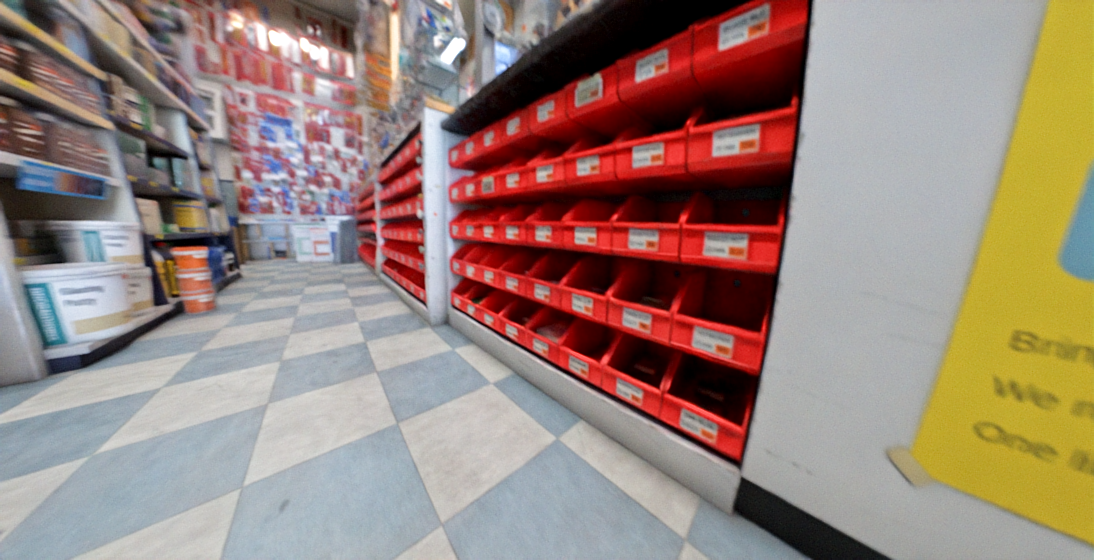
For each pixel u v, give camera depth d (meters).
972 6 0.200
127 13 1.203
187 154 1.637
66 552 0.299
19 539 0.304
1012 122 0.191
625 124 0.645
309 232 3.357
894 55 0.238
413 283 1.593
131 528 0.336
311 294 1.751
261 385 0.712
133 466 0.429
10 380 0.608
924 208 0.234
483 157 1.010
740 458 0.422
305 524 0.374
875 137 0.256
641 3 0.450
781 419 0.345
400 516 0.403
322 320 1.266
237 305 1.437
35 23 0.819
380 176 2.035
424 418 0.640
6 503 0.343
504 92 0.808
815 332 0.311
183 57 1.826
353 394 0.710
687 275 0.515
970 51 0.203
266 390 0.691
